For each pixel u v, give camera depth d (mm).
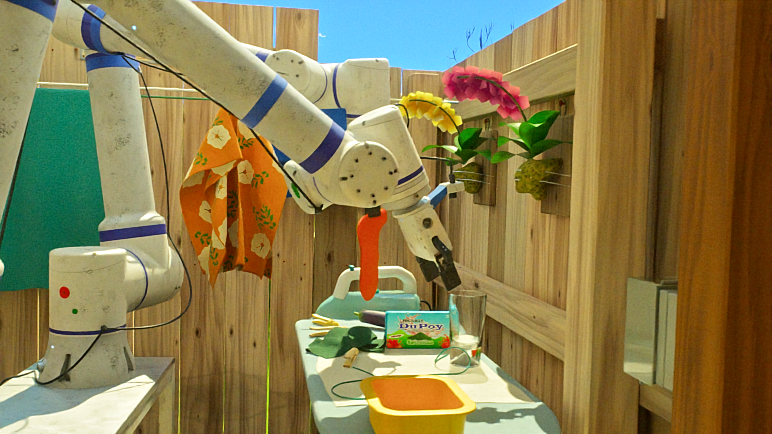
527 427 1055
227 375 2400
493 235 1913
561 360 1382
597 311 1069
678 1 1076
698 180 805
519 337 1709
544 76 1486
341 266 2447
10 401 1414
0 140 1009
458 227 2253
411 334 1518
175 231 2344
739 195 754
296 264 2419
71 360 1513
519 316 1605
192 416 2386
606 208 1062
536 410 1135
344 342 1472
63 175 2142
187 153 2336
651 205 1141
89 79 1731
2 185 1029
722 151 764
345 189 1059
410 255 2389
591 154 1073
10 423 1292
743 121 750
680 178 1063
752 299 763
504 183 1833
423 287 2403
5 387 1503
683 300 830
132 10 952
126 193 1718
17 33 1003
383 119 1233
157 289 1723
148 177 1765
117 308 1568
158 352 2356
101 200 2150
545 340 1457
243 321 2399
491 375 1329
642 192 1071
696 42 814
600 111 1053
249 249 2084
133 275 1627
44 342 2292
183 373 2373
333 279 2444
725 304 759
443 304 2421
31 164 2125
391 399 1081
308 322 1772
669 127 1094
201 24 986
